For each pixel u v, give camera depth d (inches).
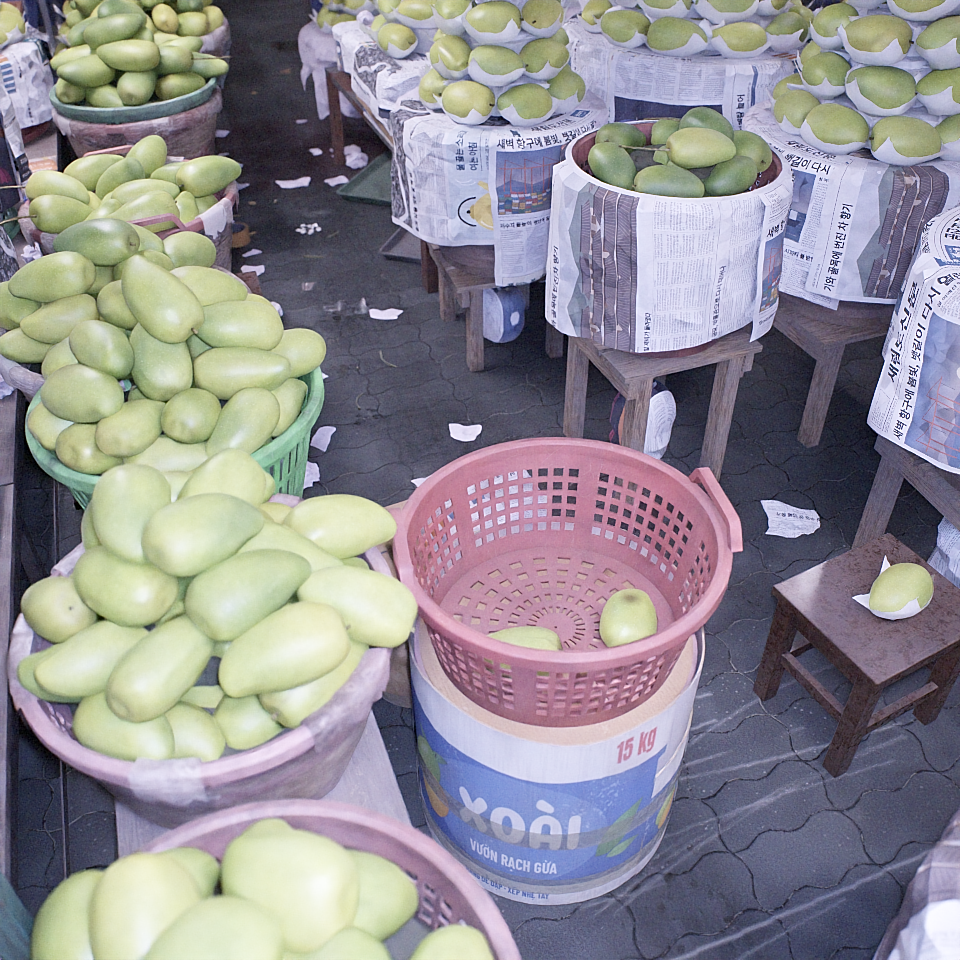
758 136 77.64
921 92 78.29
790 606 65.96
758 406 104.61
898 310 70.76
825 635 63.54
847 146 79.81
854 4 79.61
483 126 92.86
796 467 96.24
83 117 110.20
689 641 56.44
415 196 97.88
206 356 55.34
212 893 35.82
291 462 58.88
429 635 53.60
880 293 84.26
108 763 39.41
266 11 246.01
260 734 43.48
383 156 160.30
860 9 82.50
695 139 72.24
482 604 58.87
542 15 88.49
